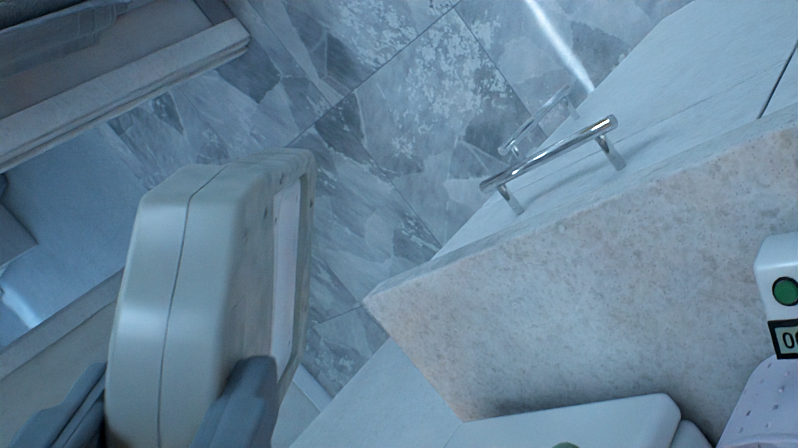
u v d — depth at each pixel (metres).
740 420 0.393
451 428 1.056
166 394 0.197
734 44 0.687
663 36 1.040
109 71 1.674
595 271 0.474
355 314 2.514
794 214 0.376
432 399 1.233
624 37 1.403
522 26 1.506
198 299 0.203
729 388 0.472
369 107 1.882
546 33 1.486
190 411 0.199
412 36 1.672
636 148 0.578
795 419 0.364
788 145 0.357
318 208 2.261
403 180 1.978
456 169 1.848
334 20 1.769
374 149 1.966
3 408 2.247
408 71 1.740
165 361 0.197
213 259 0.208
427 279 0.573
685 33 0.935
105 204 3.042
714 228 0.407
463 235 0.709
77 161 2.944
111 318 2.539
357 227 2.213
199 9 1.890
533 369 0.569
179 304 0.201
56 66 1.597
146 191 2.786
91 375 0.206
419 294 0.590
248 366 0.216
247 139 2.244
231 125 2.245
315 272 2.490
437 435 1.071
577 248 0.470
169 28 1.814
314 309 2.641
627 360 0.507
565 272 0.488
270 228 0.257
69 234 3.438
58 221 3.415
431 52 1.670
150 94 1.764
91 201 3.097
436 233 2.036
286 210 0.334
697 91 0.616
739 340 0.444
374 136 1.936
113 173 2.841
